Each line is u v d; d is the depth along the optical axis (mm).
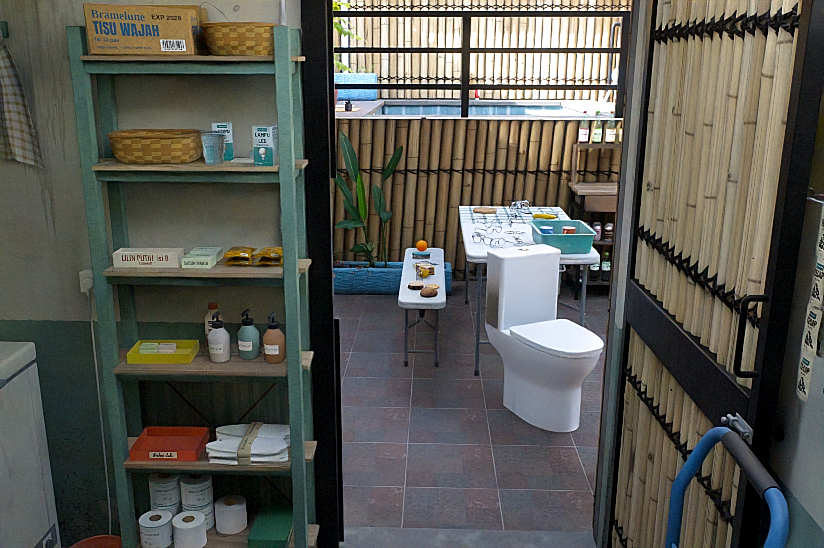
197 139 2326
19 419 2542
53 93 2478
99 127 2501
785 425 1647
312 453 2598
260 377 2460
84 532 2910
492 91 9135
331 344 2622
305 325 2576
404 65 9109
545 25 8900
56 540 2799
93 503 2875
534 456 3607
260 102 2460
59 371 2737
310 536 2704
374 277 6077
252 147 2499
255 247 2588
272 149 2250
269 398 2734
